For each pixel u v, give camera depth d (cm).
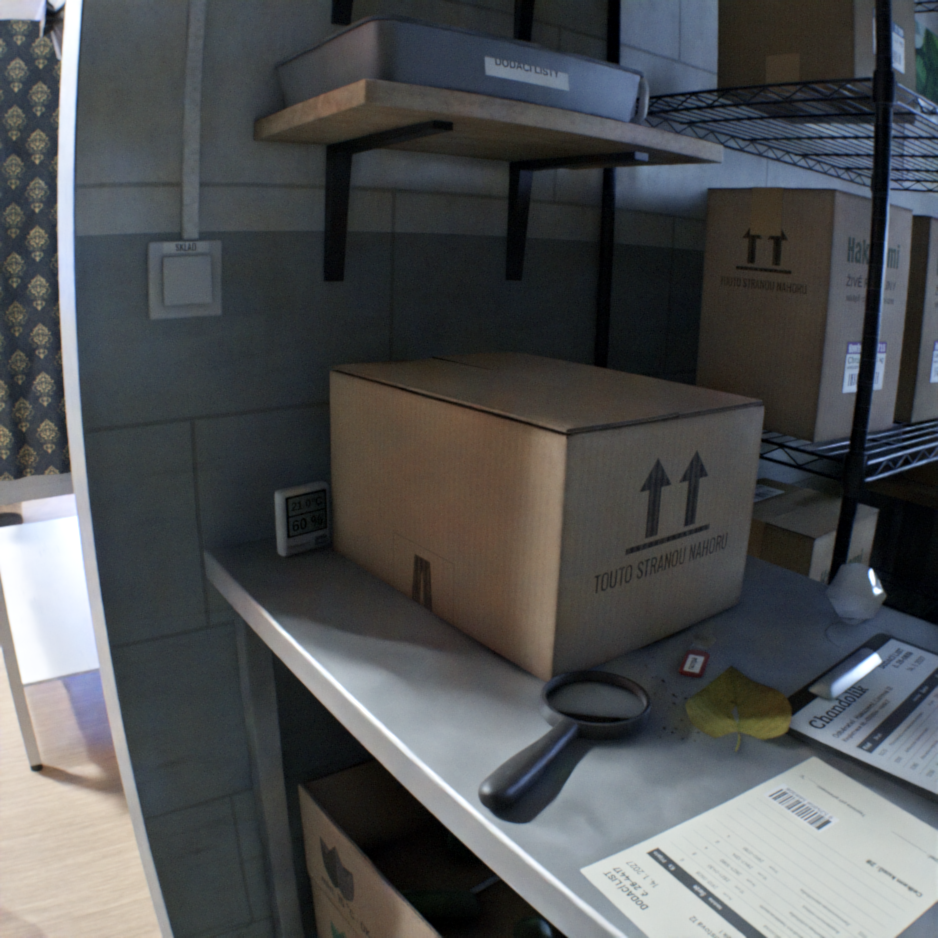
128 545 83.2
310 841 96.2
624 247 115.8
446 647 68.6
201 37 72.9
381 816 104.7
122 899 133.8
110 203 73.4
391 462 76.6
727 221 97.0
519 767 49.3
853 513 84.4
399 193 92.5
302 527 87.3
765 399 96.2
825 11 80.1
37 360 149.0
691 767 52.0
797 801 47.7
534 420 59.9
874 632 71.6
